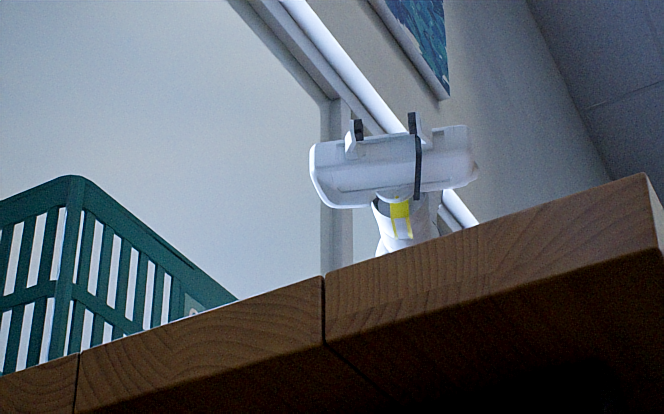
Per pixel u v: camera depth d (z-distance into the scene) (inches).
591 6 167.46
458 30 126.62
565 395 19.11
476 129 123.39
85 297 27.83
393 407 21.06
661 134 188.19
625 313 17.66
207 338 20.19
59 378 22.01
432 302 17.72
